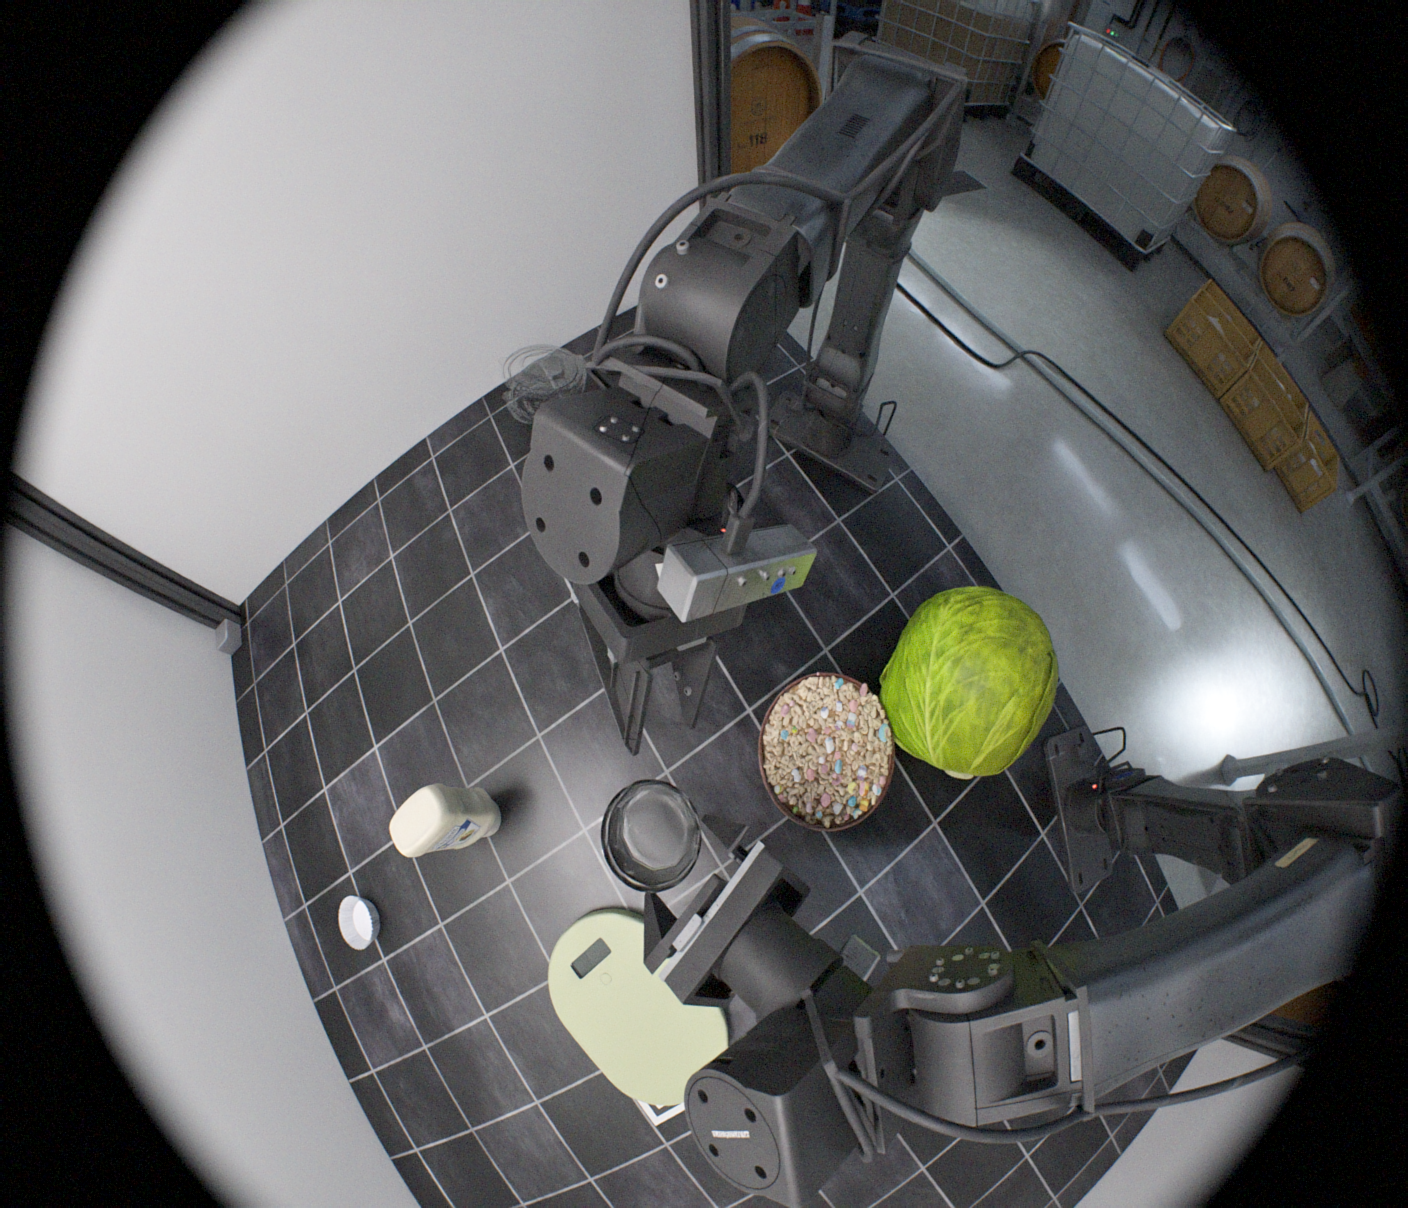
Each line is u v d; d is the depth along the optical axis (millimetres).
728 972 237
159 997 203
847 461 606
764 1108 132
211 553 485
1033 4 2052
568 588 572
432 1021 411
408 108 301
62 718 210
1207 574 1432
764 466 197
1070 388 1726
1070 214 2274
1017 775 486
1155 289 2089
